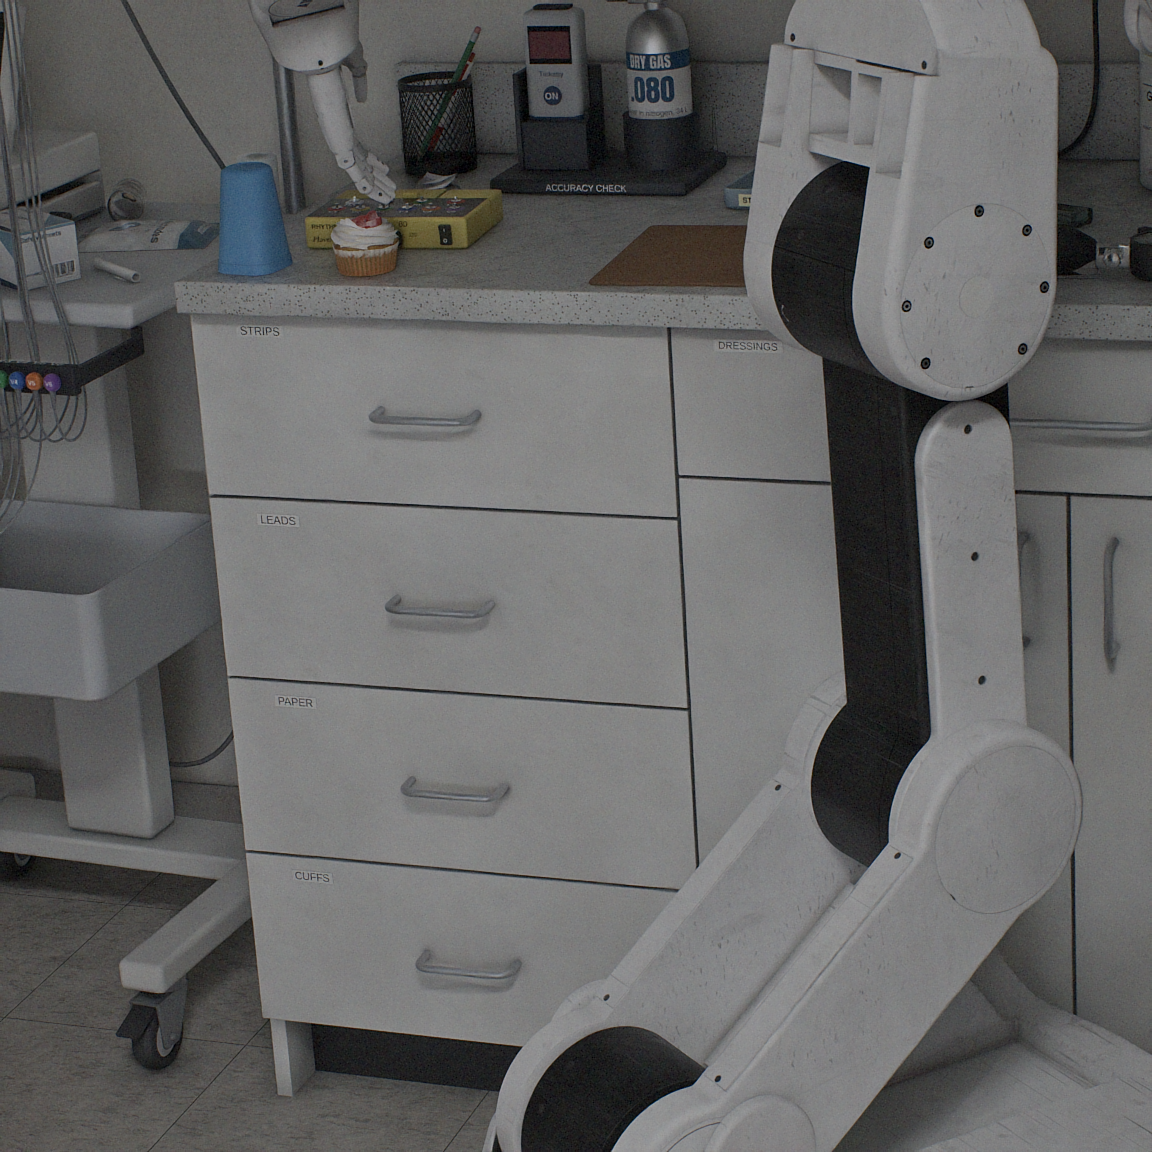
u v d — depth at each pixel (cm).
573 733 314.6
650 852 316.0
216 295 309.4
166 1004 348.6
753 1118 236.9
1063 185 324.8
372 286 303.6
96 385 360.6
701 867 256.5
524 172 340.1
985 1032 278.4
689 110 337.5
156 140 374.2
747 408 297.1
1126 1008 303.9
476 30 343.8
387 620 317.6
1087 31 332.9
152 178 376.0
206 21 367.0
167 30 369.1
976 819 243.9
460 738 319.2
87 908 392.2
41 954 380.7
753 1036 240.4
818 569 299.9
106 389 361.4
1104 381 284.5
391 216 316.6
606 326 299.2
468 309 300.7
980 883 245.7
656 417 300.5
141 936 383.6
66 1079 350.3
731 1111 237.0
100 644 338.2
